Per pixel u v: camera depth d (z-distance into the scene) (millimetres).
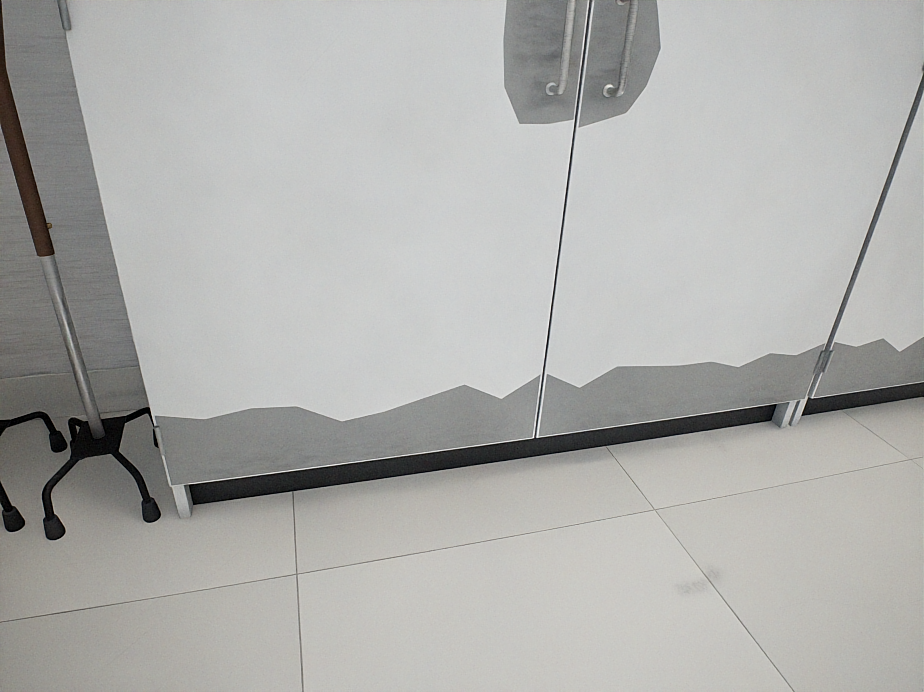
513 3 706
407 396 931
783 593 870
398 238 807
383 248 808
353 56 688
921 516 1026
